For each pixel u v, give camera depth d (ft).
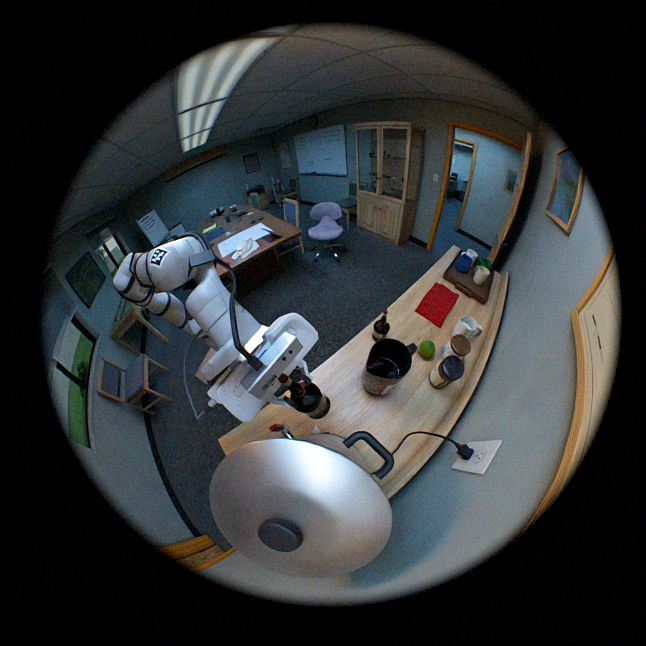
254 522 0.257
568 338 0.349
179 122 1.753
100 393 1.620
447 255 3.251
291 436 1.129
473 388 1.406
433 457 1.134
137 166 2.472
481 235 8.269
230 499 0.315
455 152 12.488
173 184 8.084
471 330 1.729
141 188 5.886
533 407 0.443
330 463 0.438
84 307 1.873
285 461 0.439
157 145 2.232
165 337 5.767
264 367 0.613
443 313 2.303
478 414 1.055
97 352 2.230
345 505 0.324
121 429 1.858
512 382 0.851
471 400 1.392
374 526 0.263
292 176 13.019
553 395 0.315
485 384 1.329
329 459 0.449
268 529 0.210
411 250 8.206
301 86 2.444
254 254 4.584
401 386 1.783
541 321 0.786
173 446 3.158
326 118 6.408
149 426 3.305
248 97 2.367
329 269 7.614
